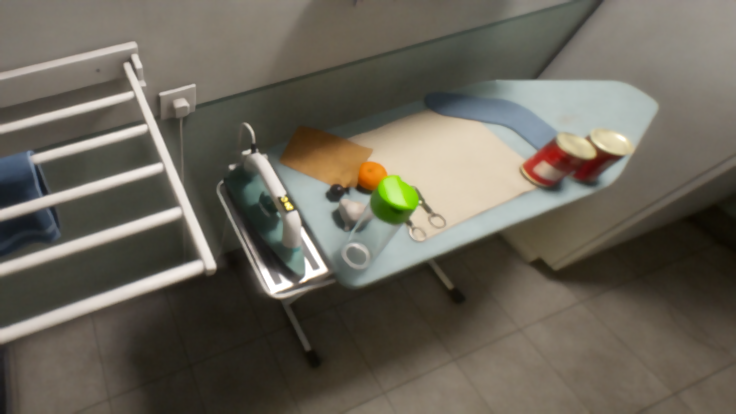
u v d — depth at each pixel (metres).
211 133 1.095
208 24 0.839
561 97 1.192
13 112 0.826
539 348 1.547
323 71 1.074
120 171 1.076
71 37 0.753
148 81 0.892
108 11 0.742
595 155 0.920
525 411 1.424
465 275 1.726
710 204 1.742
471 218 0.948
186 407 1.443
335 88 1.145
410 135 1.110
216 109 1.033
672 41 1.179
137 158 1.063
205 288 1.714
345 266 0.881
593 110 1.157
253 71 0.983
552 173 0.964
